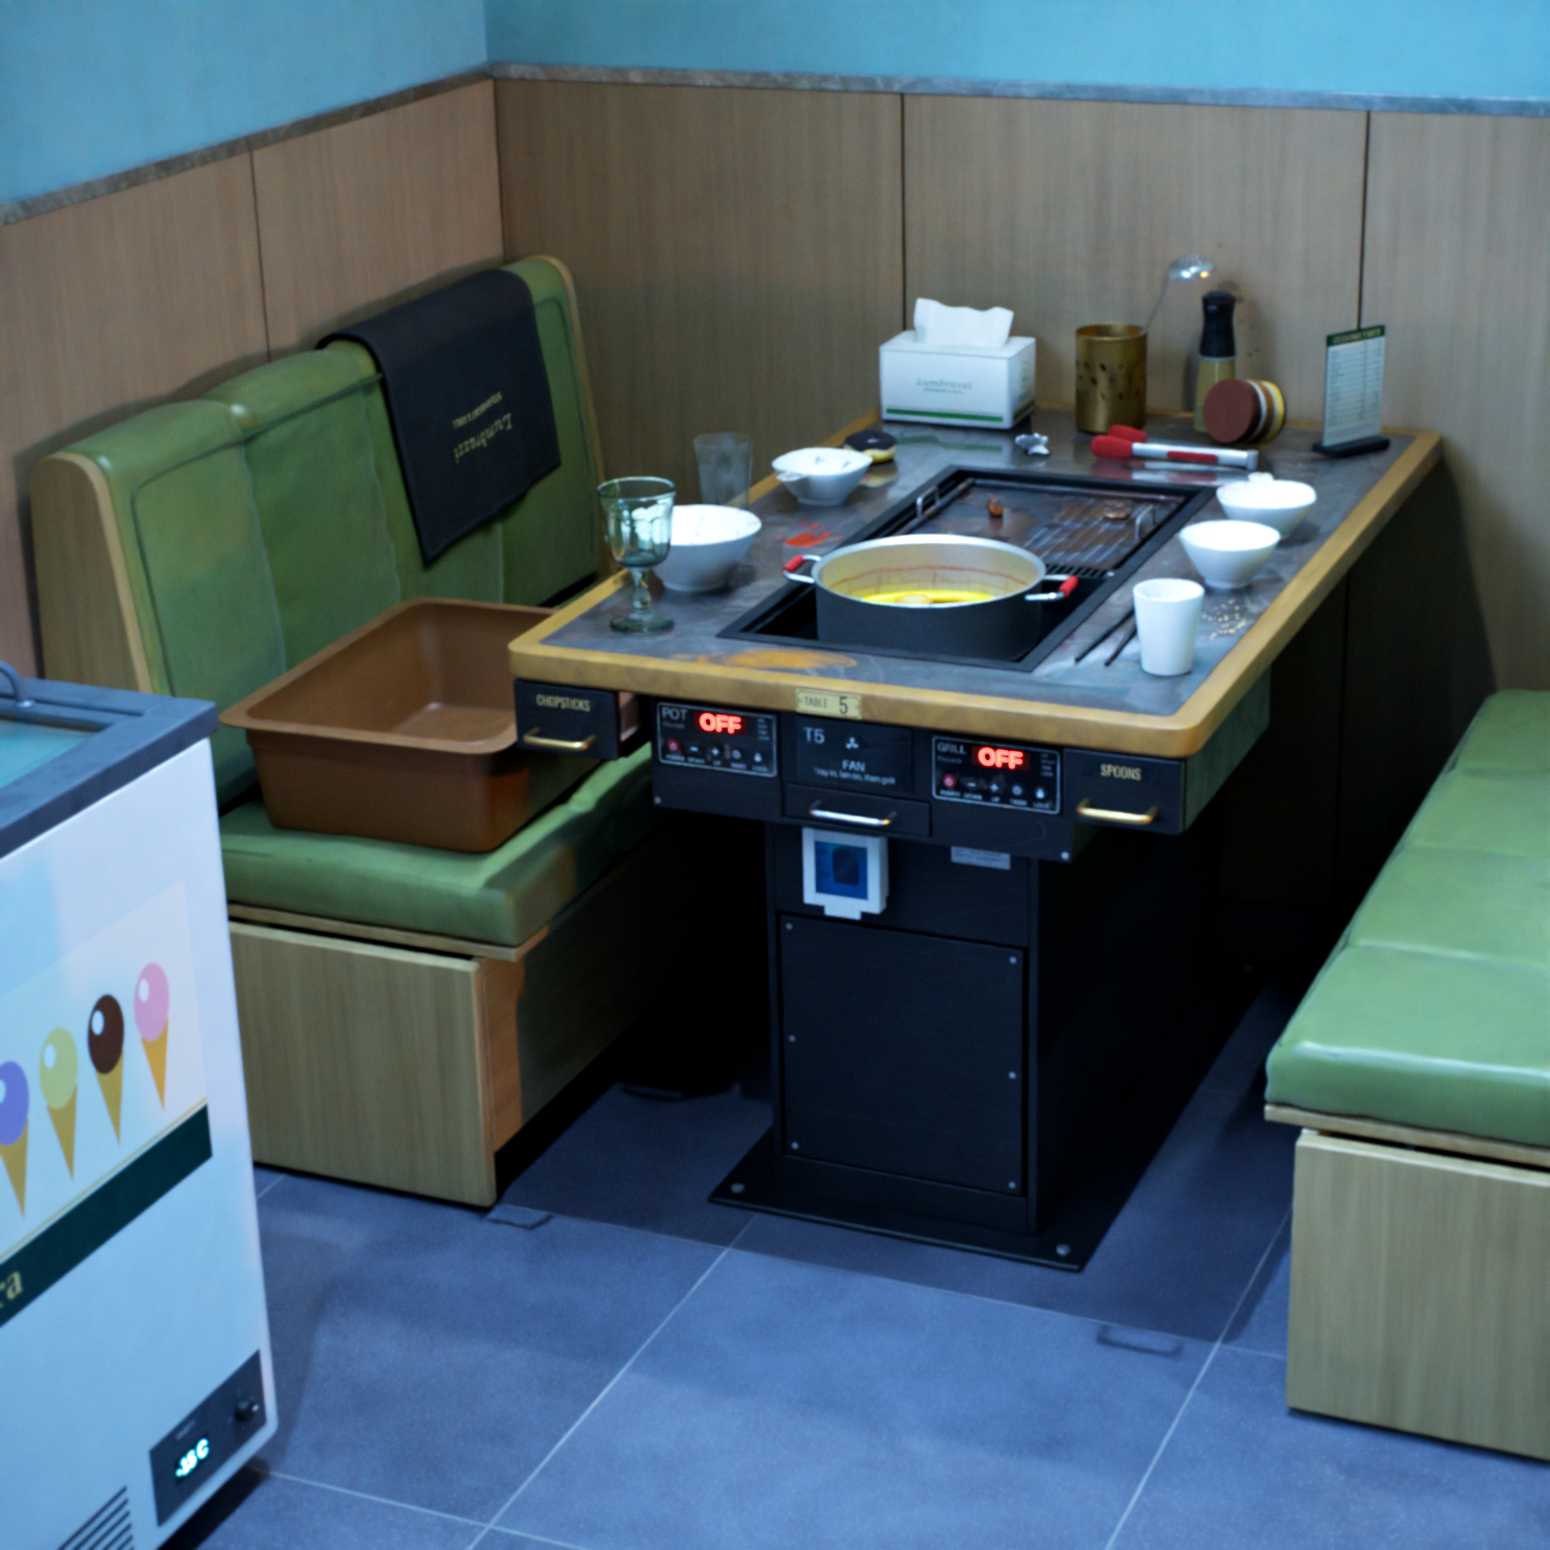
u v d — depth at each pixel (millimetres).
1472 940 3342
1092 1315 3433
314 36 4109
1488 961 3305
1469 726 3996
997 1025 3501
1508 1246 3054
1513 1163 3739
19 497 3603
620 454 4673
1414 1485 3108
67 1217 2762
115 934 2778
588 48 4480
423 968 3589
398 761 3600
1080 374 4155
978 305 4352
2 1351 2695
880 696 3188
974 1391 3293
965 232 4321
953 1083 3553
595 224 4553
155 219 3788
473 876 3576
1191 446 4026
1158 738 3076
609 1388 3318
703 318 4535
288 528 3900
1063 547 3716
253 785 3870
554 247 4594
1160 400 4291
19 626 3633
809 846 3471
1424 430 4134
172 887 2855
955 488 3946
